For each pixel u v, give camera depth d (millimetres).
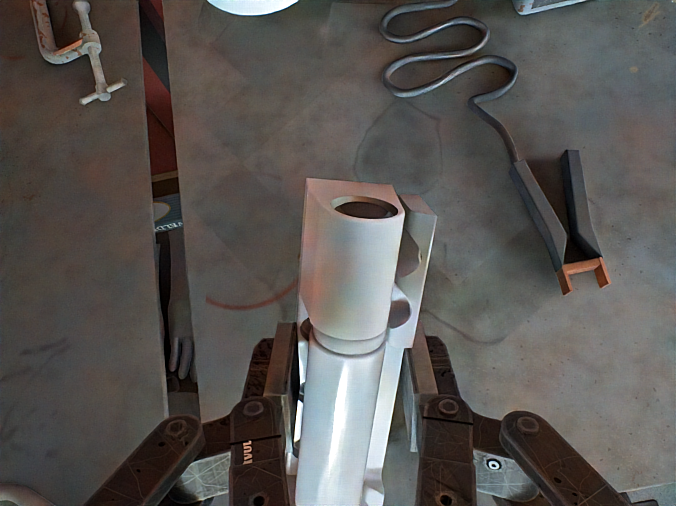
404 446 419
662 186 458
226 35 561
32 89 570
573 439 406
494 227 464
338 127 512
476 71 513
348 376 143
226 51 555
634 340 423
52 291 495
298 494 171
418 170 489
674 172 460
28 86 571
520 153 482
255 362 157
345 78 528
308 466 162
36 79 573
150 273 489
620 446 401
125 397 457
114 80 560
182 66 556
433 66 521
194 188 510
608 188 463
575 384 418
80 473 442
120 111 548
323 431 153
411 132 502
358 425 152
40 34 573
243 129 524
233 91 539
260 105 530
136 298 483
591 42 508
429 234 137
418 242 139
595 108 487
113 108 550
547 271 447
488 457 125
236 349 458
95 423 453
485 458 126
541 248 454
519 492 127
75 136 545
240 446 122
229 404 445
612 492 108
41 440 454
